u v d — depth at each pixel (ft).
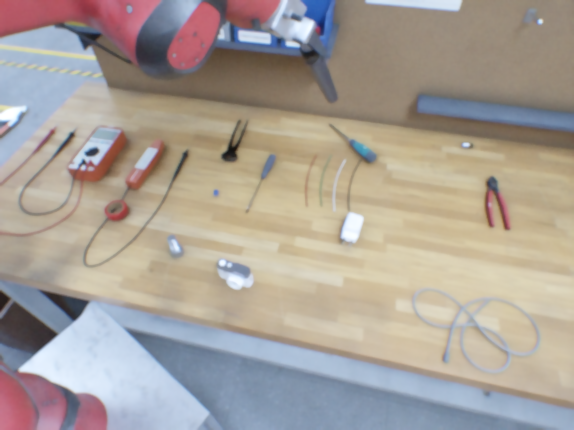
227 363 5.294
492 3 2.873
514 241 3.010
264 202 3.285
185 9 1.137
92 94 4.312
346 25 3.245
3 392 1.488
